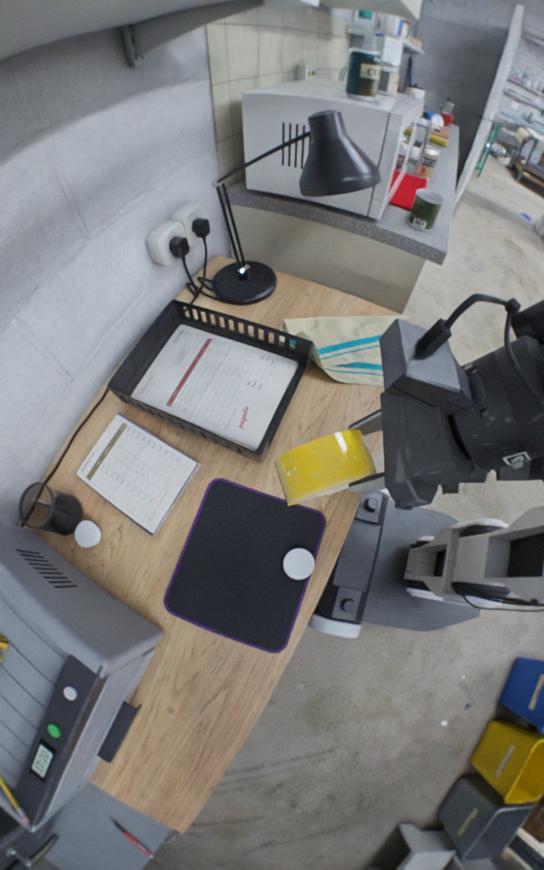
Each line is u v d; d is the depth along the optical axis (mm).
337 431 593
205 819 661
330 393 627
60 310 449
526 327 180
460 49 1218
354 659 1007
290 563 470
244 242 831
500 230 2318
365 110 398
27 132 220
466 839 394
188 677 410
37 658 268
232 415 596
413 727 862
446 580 633
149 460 549
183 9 174
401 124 396
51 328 448
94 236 438
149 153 432
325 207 649
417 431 245
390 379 167
